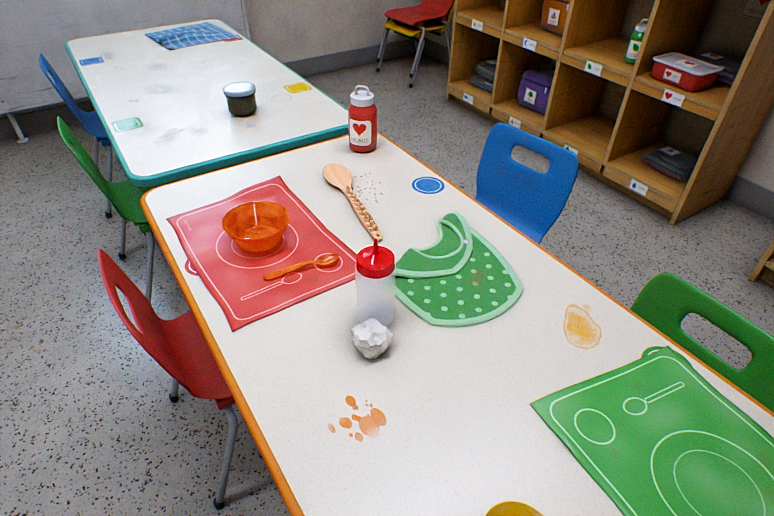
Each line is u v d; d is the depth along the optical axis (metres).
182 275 0.857
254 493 1.067
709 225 1.848
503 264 0.881
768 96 1.680
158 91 1.477
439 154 2.239
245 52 1.757
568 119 2.259
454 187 1.086
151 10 2.240
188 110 1.375
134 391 1.260
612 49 1.996
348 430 0.634
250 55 1.733
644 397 0.675
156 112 1.363
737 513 0.557
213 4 2.366
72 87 2.235
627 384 0.691
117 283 0.877
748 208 1.936
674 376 0.702
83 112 1.829
